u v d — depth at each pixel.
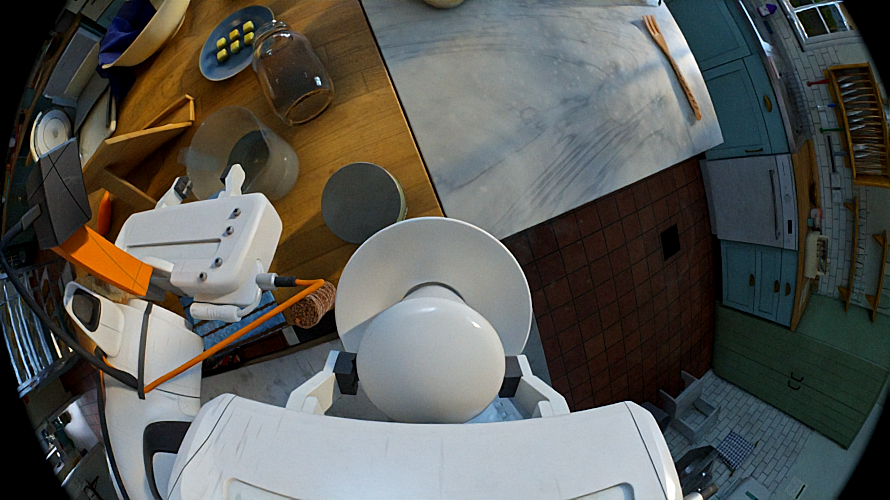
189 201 0.359
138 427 0.067
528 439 0.089
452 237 0.204
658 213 1.546
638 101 0.470
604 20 0.438
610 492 0.066
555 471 0.076
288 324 0.415
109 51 0.156
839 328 0.502
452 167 0.429
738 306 1.469
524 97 0.433
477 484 0.073
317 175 0.398
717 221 1.522
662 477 0.063
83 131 0.218
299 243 0.405
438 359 0.116
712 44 0.942
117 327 0.083
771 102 0.740
